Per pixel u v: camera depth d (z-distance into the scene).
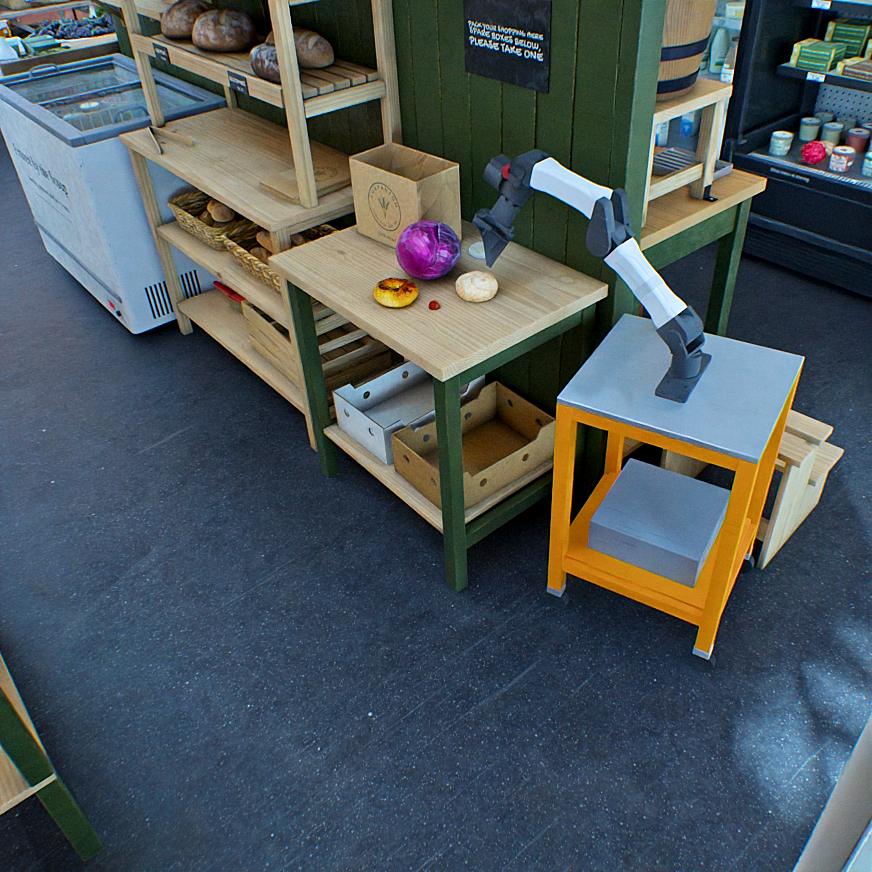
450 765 1.858
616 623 2.153
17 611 2.281
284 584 2.315
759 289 3.534
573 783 1.810
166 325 3.524
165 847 1.740
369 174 2.149
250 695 2.029
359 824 1.760
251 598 2.279
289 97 2.129
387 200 2.143
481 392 2.446
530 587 2.264
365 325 1.929
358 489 2.622
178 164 2.666
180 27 2.681
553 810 1.764
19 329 3.556
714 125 2.028
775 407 1.699
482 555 2.368
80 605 2.288
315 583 2.312
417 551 2.393
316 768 1.867
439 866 1.683
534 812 1.763
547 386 2.385
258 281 2.745
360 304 1.983
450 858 1.694
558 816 1.754
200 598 2.288
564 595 2.161
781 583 2.234
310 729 1.947
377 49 2.262
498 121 2.069
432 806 1.784
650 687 1.995
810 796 1.763
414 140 2.382
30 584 2.360
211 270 2.855
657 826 1.727
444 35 2.090
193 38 2.569
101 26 5.569
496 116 2.067
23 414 3.042
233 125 2.971
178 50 2.540
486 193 2.228
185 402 3.055
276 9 1.996
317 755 1.892
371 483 2.642
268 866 1.699
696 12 1.786
